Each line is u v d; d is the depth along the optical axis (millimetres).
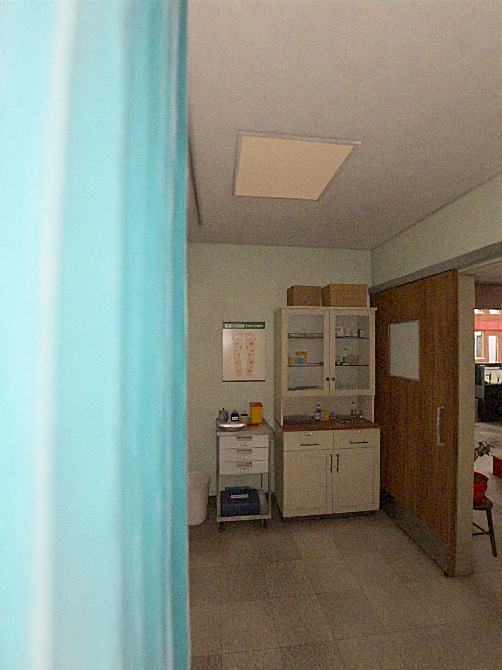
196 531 2427
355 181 1751
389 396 2642
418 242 2325
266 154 1491
